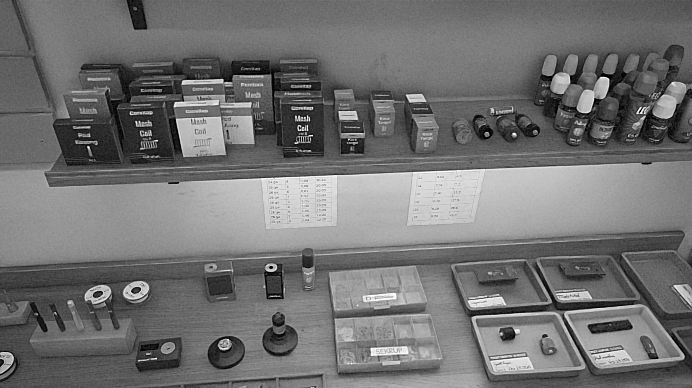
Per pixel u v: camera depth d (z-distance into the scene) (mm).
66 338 950
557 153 812
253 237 1113
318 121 767
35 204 1010
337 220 1108
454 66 927
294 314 1066
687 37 938
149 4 815
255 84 801
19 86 852
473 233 1169
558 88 885
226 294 1081
